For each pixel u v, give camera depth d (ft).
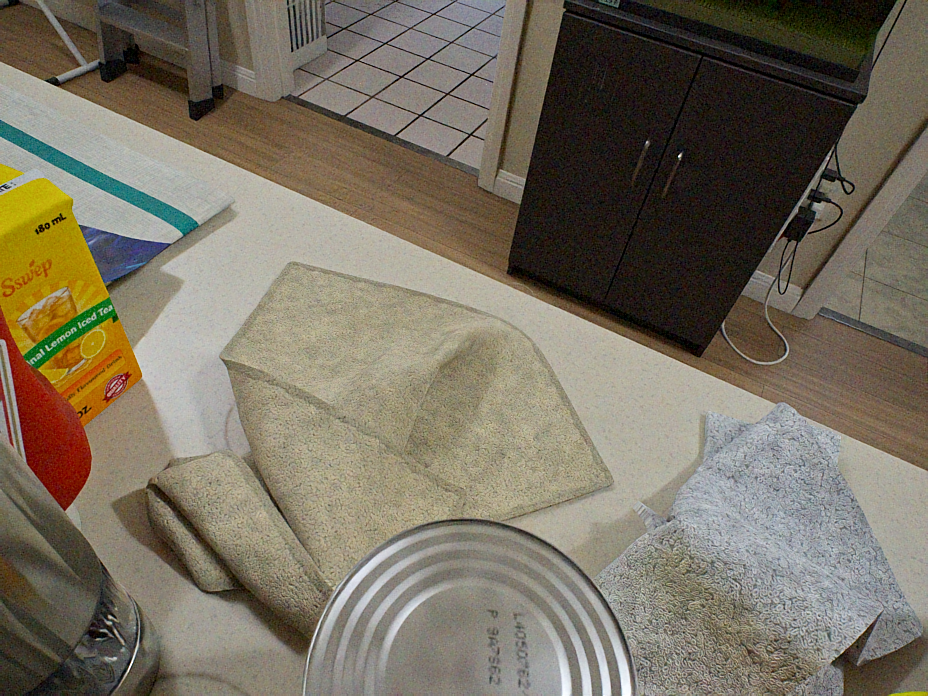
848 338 5.676
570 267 5.244
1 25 7.631
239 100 7.136
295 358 1.045
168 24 6.557
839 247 5.200
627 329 5.419
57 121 1.382
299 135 6.808
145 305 1.096
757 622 0.683
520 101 5.759
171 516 0.804
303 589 0.739
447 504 0.898
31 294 0.749
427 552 0.519
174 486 0.800
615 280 5.112
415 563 0.511
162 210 1.216
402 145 6.892
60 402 0.692
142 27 6.507
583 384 1.094
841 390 5.237
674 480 0.986
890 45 4.228
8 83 1.505
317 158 6.562
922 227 7.054
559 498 0.933
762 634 0.680
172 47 6.419
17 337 0.756
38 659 0.497
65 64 7.209
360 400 0.924
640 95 4.070
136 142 1.408
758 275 5.734
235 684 0.731
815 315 5.833
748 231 4.316
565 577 0.519
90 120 1.444
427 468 0.938
